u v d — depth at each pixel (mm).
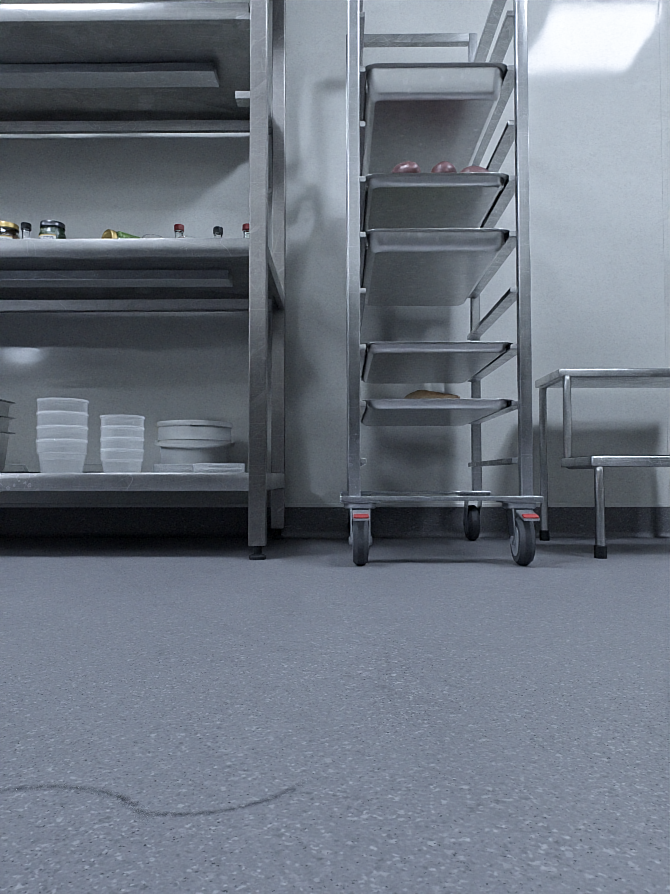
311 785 403
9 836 346
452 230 1446
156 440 1876
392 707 539
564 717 516
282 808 375
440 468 2039
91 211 2082
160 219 2078
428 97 1481
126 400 2057
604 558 1505
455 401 1435
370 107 1523
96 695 569
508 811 371
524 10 1443
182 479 1496
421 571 1307
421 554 1591
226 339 2061
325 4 2099
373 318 2059
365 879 309
